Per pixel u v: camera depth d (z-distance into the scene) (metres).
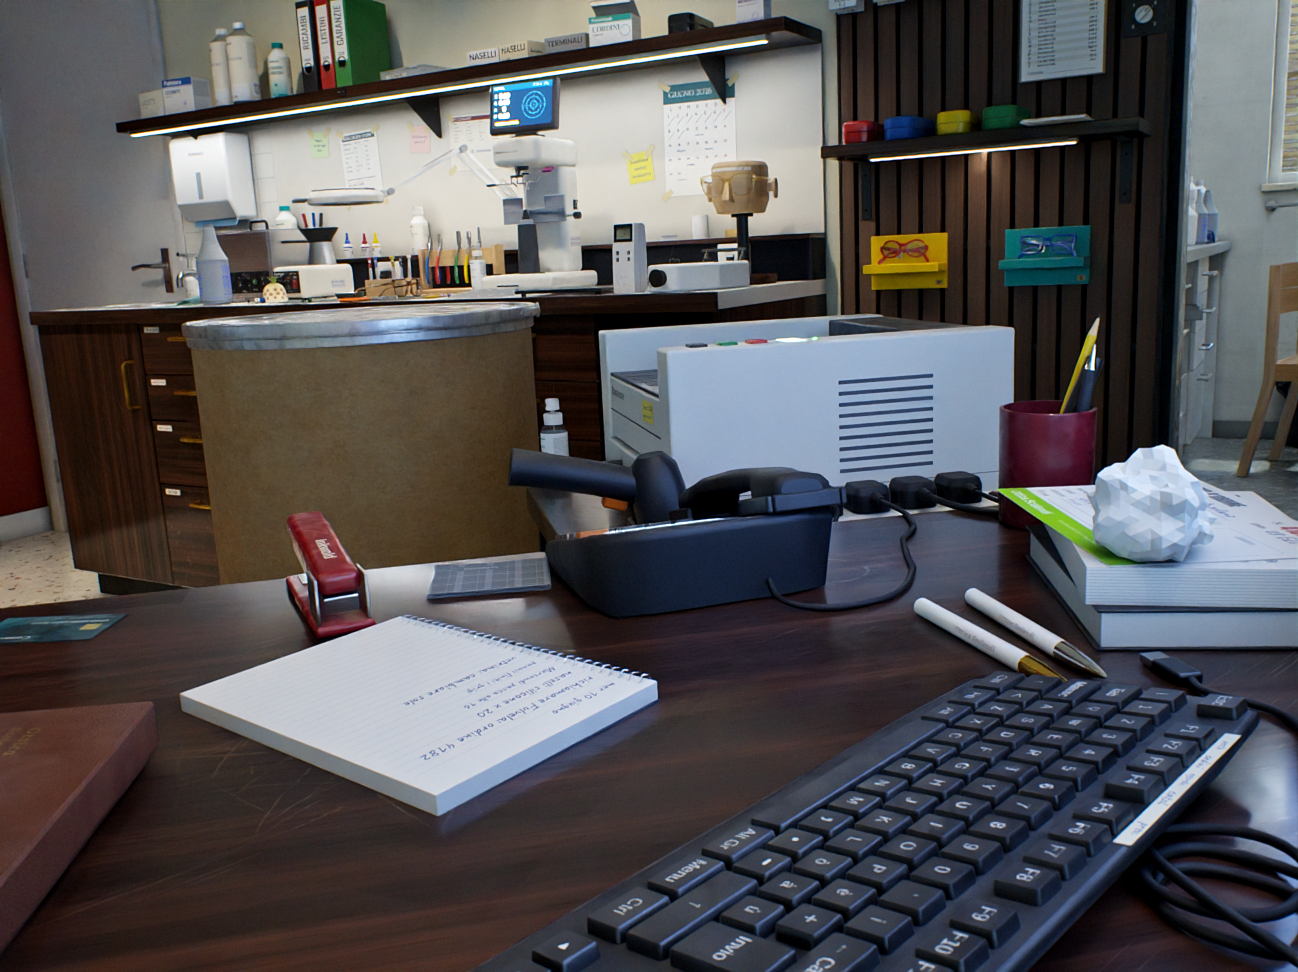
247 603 0.809
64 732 0.519
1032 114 2.421
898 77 2.566
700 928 0.357
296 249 3.342
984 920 0.339
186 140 3.609
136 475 3.325
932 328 1.201
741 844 0.413
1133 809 0.409
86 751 0.497
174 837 0.476
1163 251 2.345
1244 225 5.156
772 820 0.429
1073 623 0.682
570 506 1.306
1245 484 4.372
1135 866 0.419
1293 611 0.617
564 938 0.362
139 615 0.793
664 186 2.913
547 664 0.626
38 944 0.404
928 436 1.138
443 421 1.730
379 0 3.267
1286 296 4.473
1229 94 5.087
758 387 1.089
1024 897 0.355
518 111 2.736
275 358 1.669
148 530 3.347
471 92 3.138
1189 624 0.627
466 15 3.128
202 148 3.576
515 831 0.467
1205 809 0.457
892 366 1.116
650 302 2.326
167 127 3.506
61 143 4.111
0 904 0.391
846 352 1.102
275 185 3.600
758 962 0.333
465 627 0.731
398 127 3.308
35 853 0.419
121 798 0.514
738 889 0.379
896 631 0.684
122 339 3.236
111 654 0.713
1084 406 0.892
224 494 1.784
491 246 3.223
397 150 3.326
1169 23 2.260
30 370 4.449
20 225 4.327
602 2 2.734
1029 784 0.430
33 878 0.416
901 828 0.411
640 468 0.989
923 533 0.909
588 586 0.752
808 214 2.734
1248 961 0.362
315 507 1.705
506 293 2.614
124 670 0.683
